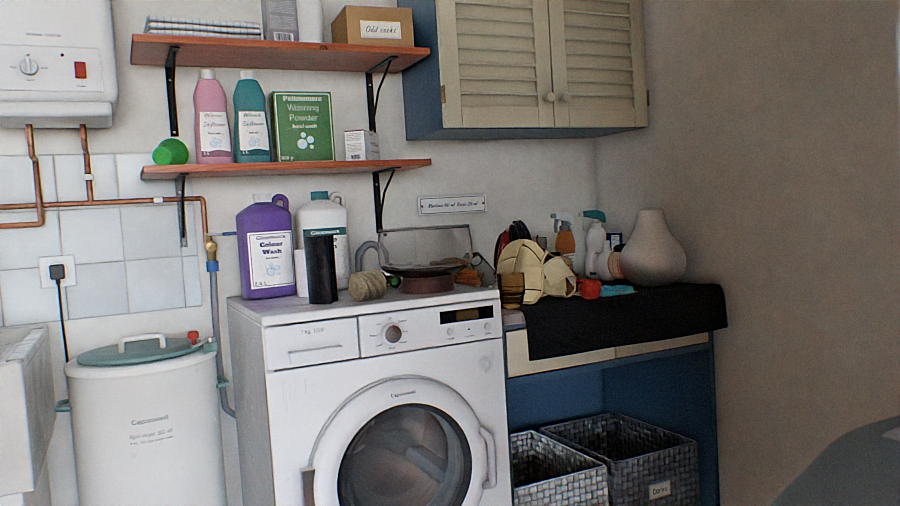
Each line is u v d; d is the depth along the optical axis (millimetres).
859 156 1732
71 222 1917
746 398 2111
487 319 1786
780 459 2018
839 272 1805
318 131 2065
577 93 2261
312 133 2058
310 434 1599
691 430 2298
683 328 2068
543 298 2100
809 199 1866
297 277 1913
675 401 2355
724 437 2202
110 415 1598
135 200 1968
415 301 1701
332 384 1619
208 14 2061
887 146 1668
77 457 1653
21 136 1866
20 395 1364
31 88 1639
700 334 2179
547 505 2007
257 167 1908
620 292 2019
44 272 1888
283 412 1571
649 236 2166
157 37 1755
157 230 2011
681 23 2222
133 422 1604
